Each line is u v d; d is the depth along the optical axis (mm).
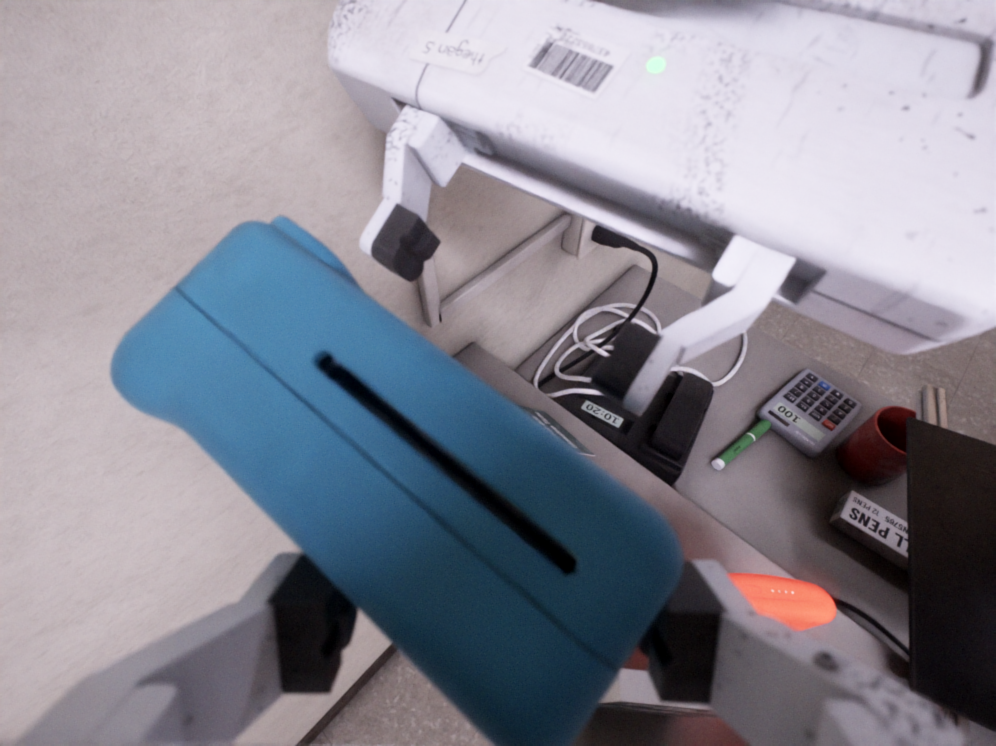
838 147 100
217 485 446
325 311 87
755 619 73
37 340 271
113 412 329
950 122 94
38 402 290
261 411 82
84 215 254
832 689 61
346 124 335
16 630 373
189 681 65
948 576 434
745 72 109
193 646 66
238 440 81
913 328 103
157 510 409
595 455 511
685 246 135
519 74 127
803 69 105
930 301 92
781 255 106
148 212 276
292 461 79
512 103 126
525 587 69
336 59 151
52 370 286
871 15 104
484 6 136
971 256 89
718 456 700
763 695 70
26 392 282
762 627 71
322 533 75
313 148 327
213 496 451
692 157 109
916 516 467
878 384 1866
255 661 74
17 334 263
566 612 67
